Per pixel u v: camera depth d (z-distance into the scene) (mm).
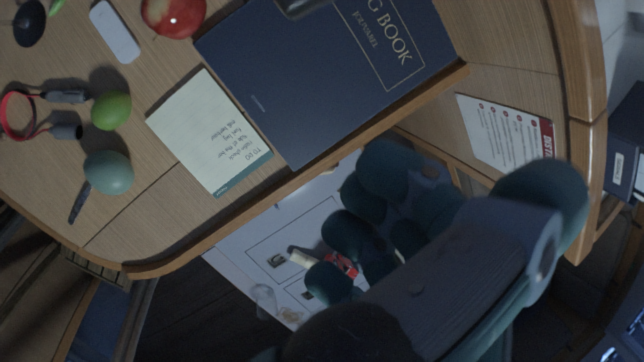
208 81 324
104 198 365
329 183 868
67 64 277
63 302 862
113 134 332
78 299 940
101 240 392
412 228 89
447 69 380
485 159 475
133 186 368
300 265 986
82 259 881
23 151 304
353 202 101
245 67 319
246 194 407
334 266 111
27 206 338
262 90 334
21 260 783
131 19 277
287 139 367
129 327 522
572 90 194
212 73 329
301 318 1113
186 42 306
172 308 1475
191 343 1637
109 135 331
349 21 315
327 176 857
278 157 393
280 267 973
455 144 569
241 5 300
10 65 248
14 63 249
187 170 375
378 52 338
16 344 562
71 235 377
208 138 354
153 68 310
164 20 232
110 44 274
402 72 354
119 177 308
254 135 364
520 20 219
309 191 867
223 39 299
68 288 928
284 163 398
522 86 281
